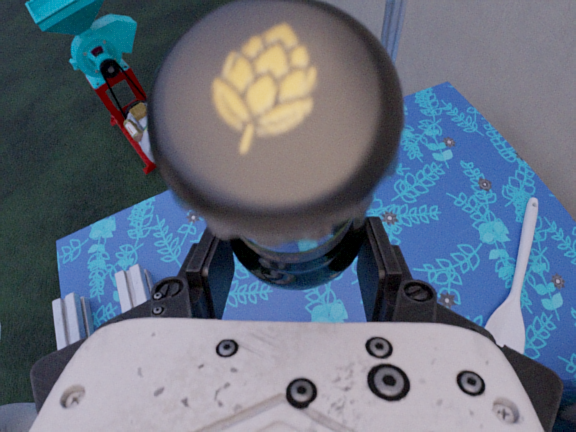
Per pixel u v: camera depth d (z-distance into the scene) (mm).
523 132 649
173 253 501
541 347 382
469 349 62
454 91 600
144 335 68
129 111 1448
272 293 458
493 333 392
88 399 55
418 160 534
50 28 1059
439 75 831
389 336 66
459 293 430
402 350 63
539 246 445
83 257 514
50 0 1174
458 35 701
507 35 575
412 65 920
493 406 53
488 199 489
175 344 66
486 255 449
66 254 520
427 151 541
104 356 63
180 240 510
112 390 57
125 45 1428
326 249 76
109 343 66
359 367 60
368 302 121
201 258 112
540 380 75
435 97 596
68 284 494
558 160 588
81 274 500
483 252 451
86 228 539
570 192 587
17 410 203
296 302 448
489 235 462
